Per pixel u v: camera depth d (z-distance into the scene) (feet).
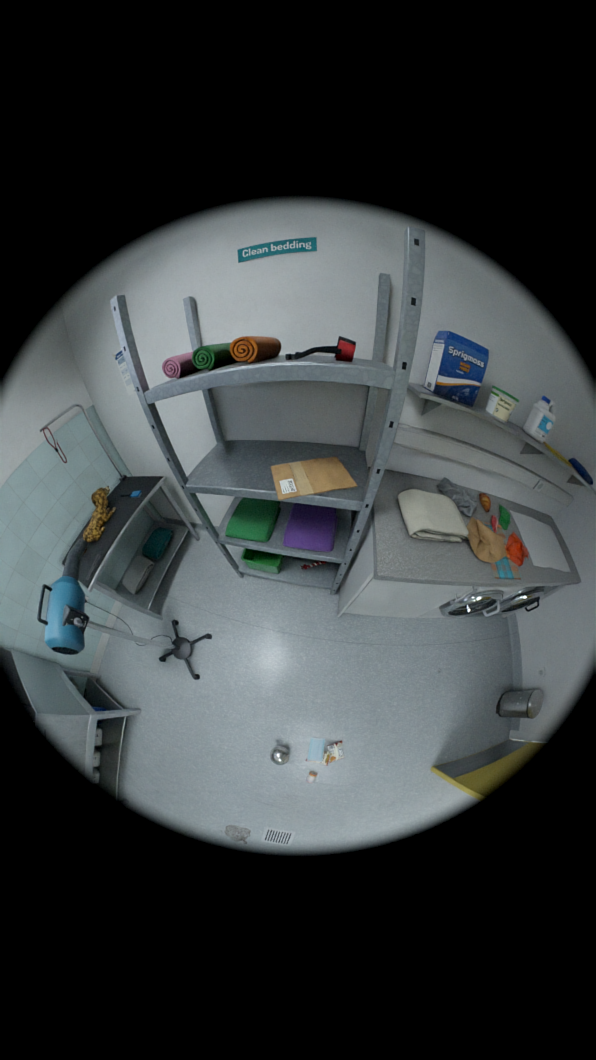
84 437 2.574
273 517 3.613
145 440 3.387
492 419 1.312
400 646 3.723
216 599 4.648
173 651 3.435
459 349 1.015
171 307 1.245
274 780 1.768
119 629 3.788
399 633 3.930
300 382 2.237
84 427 2.481
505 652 2.861
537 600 2.204
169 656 3.574
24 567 1.301
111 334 1.304
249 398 2.529
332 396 2.324
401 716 2.619
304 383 2.240
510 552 1.838
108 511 3.191
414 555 2.026
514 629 3.055
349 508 2.190
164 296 1.059
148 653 3.524
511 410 1.185
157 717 2.453
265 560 4.787
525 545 1.929
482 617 3.743
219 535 3.541
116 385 2.211
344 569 3.432
